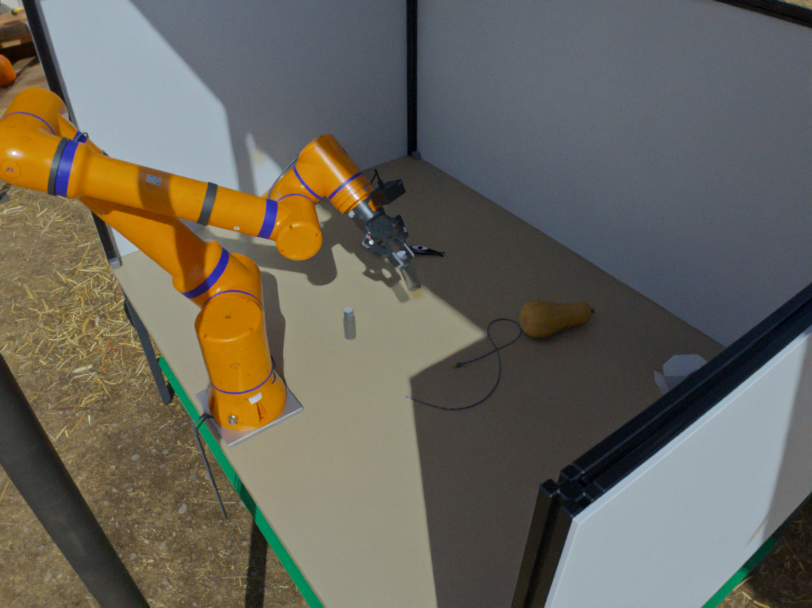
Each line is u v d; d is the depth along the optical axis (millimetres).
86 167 1204
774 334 522
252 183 2353
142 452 2418
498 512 1413
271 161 2353
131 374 2739
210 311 1496
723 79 1504
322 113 2374
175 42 1925
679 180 1720
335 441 1573
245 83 2133
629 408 1636
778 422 632
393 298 1994
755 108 1466
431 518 1405
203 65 2015
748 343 504
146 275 2105
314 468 1512
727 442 525
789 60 1357
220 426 1594
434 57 2374
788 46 1346
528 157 2175
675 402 460
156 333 1885
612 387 1693
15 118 1185
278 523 1399
